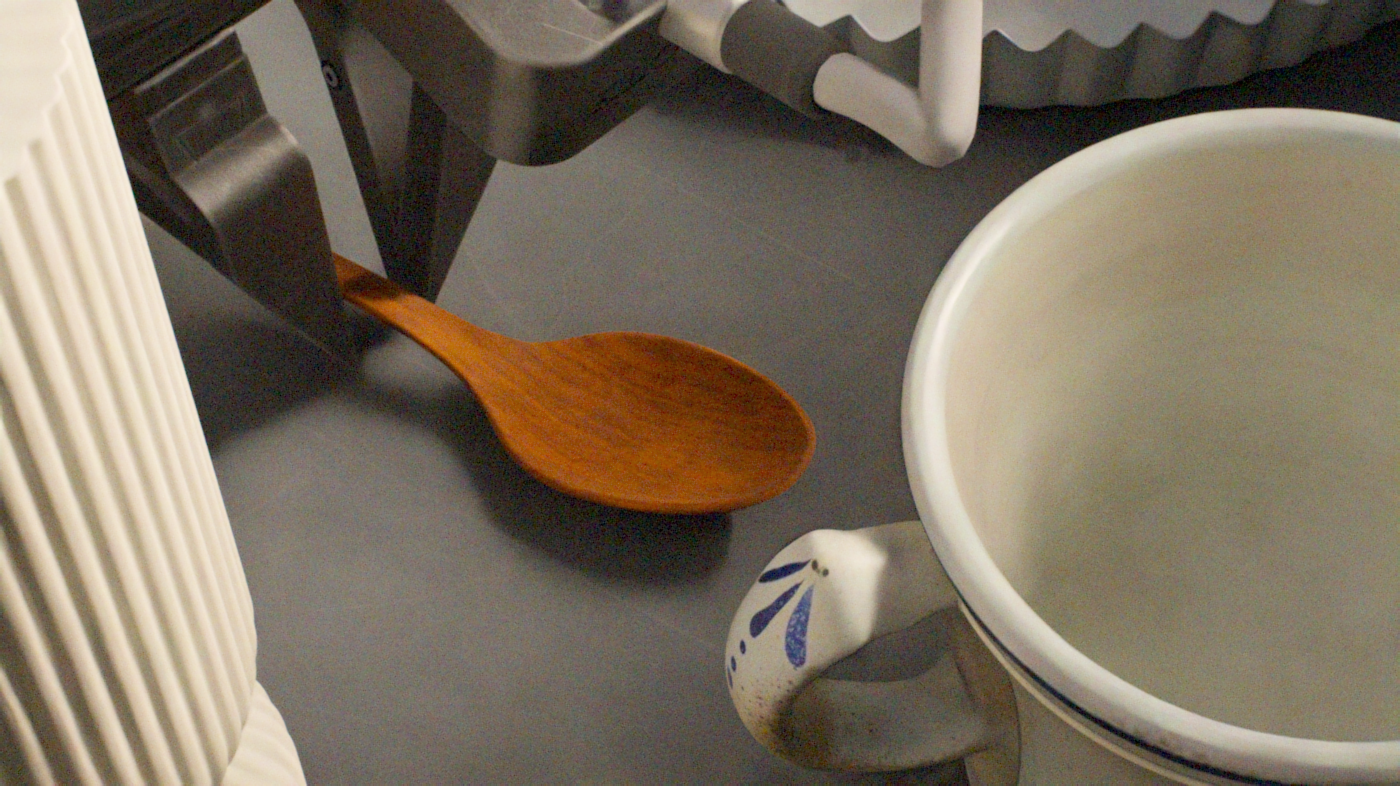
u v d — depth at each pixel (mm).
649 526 493
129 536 296
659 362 503
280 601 487
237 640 338
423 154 480
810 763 398
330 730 471
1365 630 450
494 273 528
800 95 337
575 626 482
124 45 420
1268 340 429
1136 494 453
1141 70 537
